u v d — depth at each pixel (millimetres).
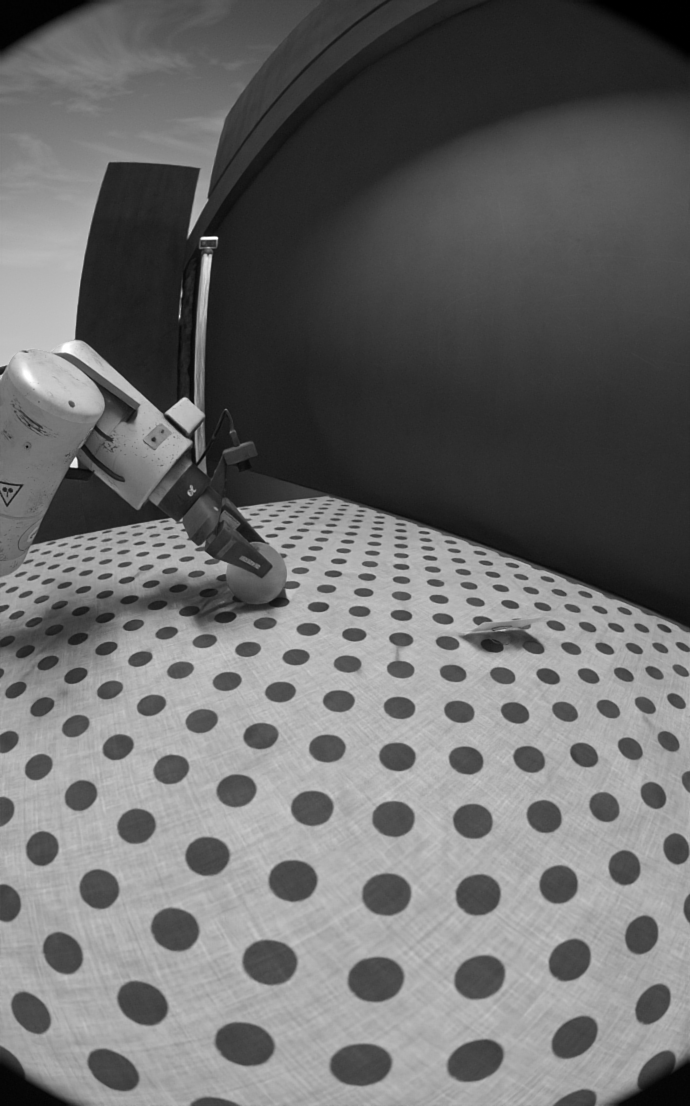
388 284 748
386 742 230
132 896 100
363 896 123
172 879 118
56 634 312
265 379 1430
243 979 72
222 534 313
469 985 66
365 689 285
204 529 305
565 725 230
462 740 229
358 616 402
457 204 500
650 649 312
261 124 863
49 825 120
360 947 94
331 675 302
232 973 74
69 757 175
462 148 403
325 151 729
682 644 310
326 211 841
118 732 210
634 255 285
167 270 2309
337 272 890
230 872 130
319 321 1025
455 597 452
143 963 65
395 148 530
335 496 1160
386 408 876
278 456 1449
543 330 486
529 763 200
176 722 232
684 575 378
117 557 542
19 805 122
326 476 1175
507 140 316
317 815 172
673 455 362
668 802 132
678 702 222
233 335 1681
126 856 122
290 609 411
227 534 315
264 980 73
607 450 459
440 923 104
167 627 356
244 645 337
